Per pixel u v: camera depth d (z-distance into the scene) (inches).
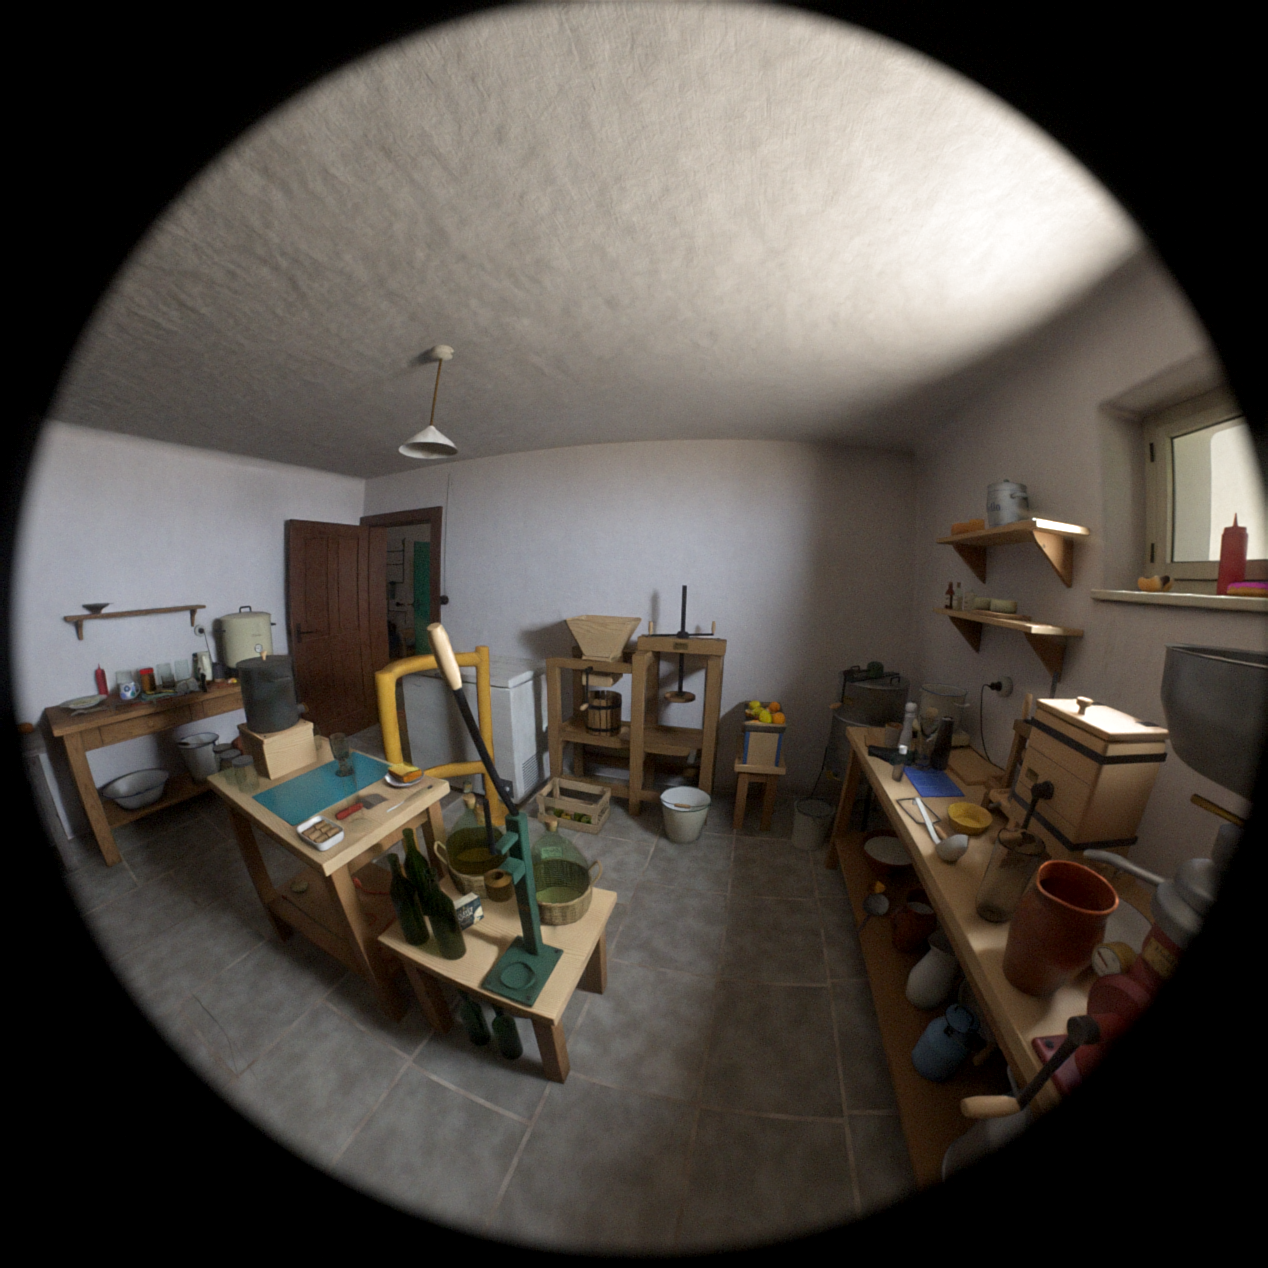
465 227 27.03
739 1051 34.53
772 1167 20.30
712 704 88.01
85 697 43.91
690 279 37.63
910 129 14.39
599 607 111.29
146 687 54.07
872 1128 22.23
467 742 96.46
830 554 95.57
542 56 12.16
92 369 27.50
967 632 59.71
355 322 38.95
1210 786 15.51
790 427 84.95
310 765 45.95
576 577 111.94
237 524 81.87
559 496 110.64
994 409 49.48
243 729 40.38
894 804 43.12
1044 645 37.34
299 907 40.41
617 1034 37.61
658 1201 18.00
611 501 107.32
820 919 57.97
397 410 72.13
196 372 37.51
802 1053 33.03
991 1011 15.25
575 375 64.75
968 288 28.45
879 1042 32.28
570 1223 15.97
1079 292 22.45
